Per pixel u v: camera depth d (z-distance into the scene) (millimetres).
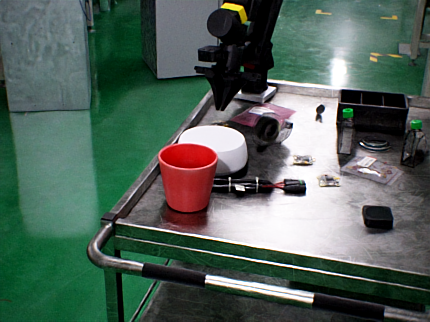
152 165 1276
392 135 1492
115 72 4320
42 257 2415
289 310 1395
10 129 3455
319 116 1587
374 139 1438
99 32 5192
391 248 1077
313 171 1323
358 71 4432
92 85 4087
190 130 1344
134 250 1099
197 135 1321
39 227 2599
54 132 3431
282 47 4911
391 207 1198
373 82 4235
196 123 1522
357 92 1580
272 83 1729
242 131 1497
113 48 4808
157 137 3398
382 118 1497
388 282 995
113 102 3833
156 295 1432
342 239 1099
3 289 2241
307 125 1535
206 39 4153
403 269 981
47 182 2936
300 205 1199
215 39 4171
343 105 1498
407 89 4127
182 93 3989
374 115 1497
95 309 2155
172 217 1152
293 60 4626
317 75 4341
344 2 6316
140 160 3153
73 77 3627
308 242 1089
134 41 4982
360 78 4302
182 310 1388
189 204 1155
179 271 977
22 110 3671
